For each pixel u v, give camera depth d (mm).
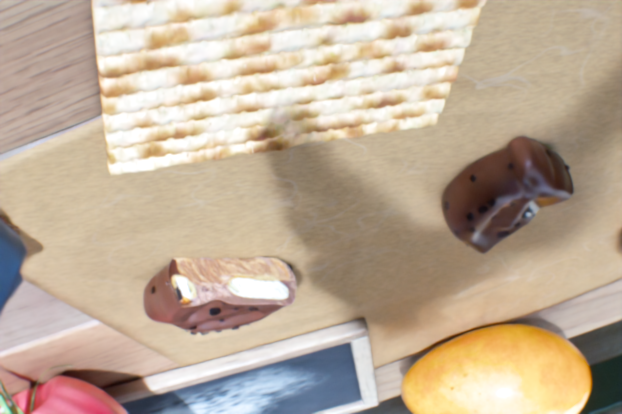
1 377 454
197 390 528
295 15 266
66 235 348
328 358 536
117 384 500
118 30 252
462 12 285
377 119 324
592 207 454
